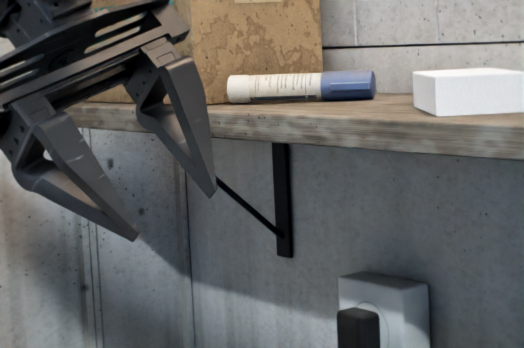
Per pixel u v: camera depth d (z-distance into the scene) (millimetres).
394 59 1020
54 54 677
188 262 1324
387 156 1040
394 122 727
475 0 937
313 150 1124
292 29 1013
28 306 1222
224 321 1282
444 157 983
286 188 1155
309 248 1145
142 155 1288
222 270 1275
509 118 688
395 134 727
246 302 1243
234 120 867
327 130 780
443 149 695
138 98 718
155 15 715
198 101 693
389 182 1041
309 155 1130
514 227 928
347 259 1100
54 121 635
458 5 953
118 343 1285
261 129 841
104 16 679
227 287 1270
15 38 690
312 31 1025
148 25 723
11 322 1213
